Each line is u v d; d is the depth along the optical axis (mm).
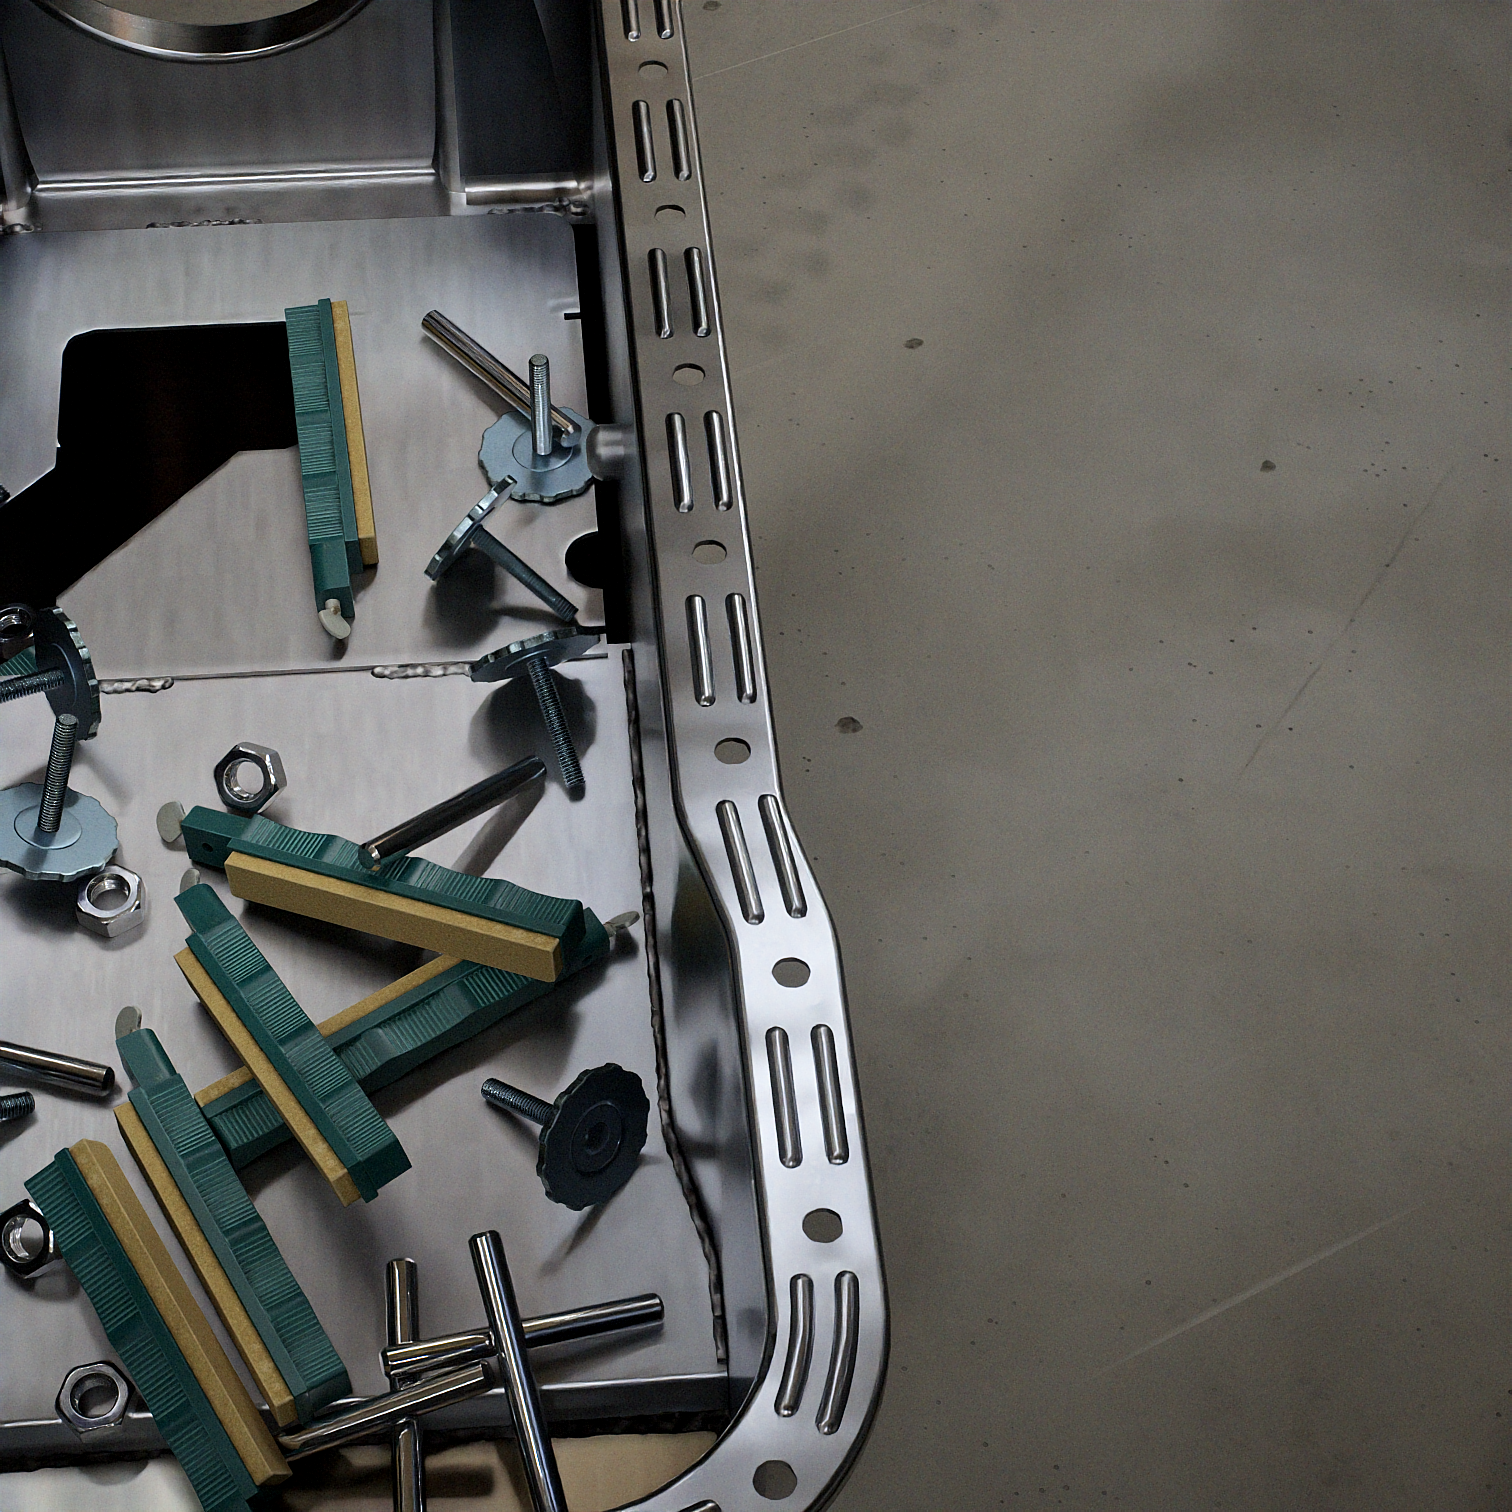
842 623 1014
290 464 929
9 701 875
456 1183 796
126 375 1028
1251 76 1211
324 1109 764
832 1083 660
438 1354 754
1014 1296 849
